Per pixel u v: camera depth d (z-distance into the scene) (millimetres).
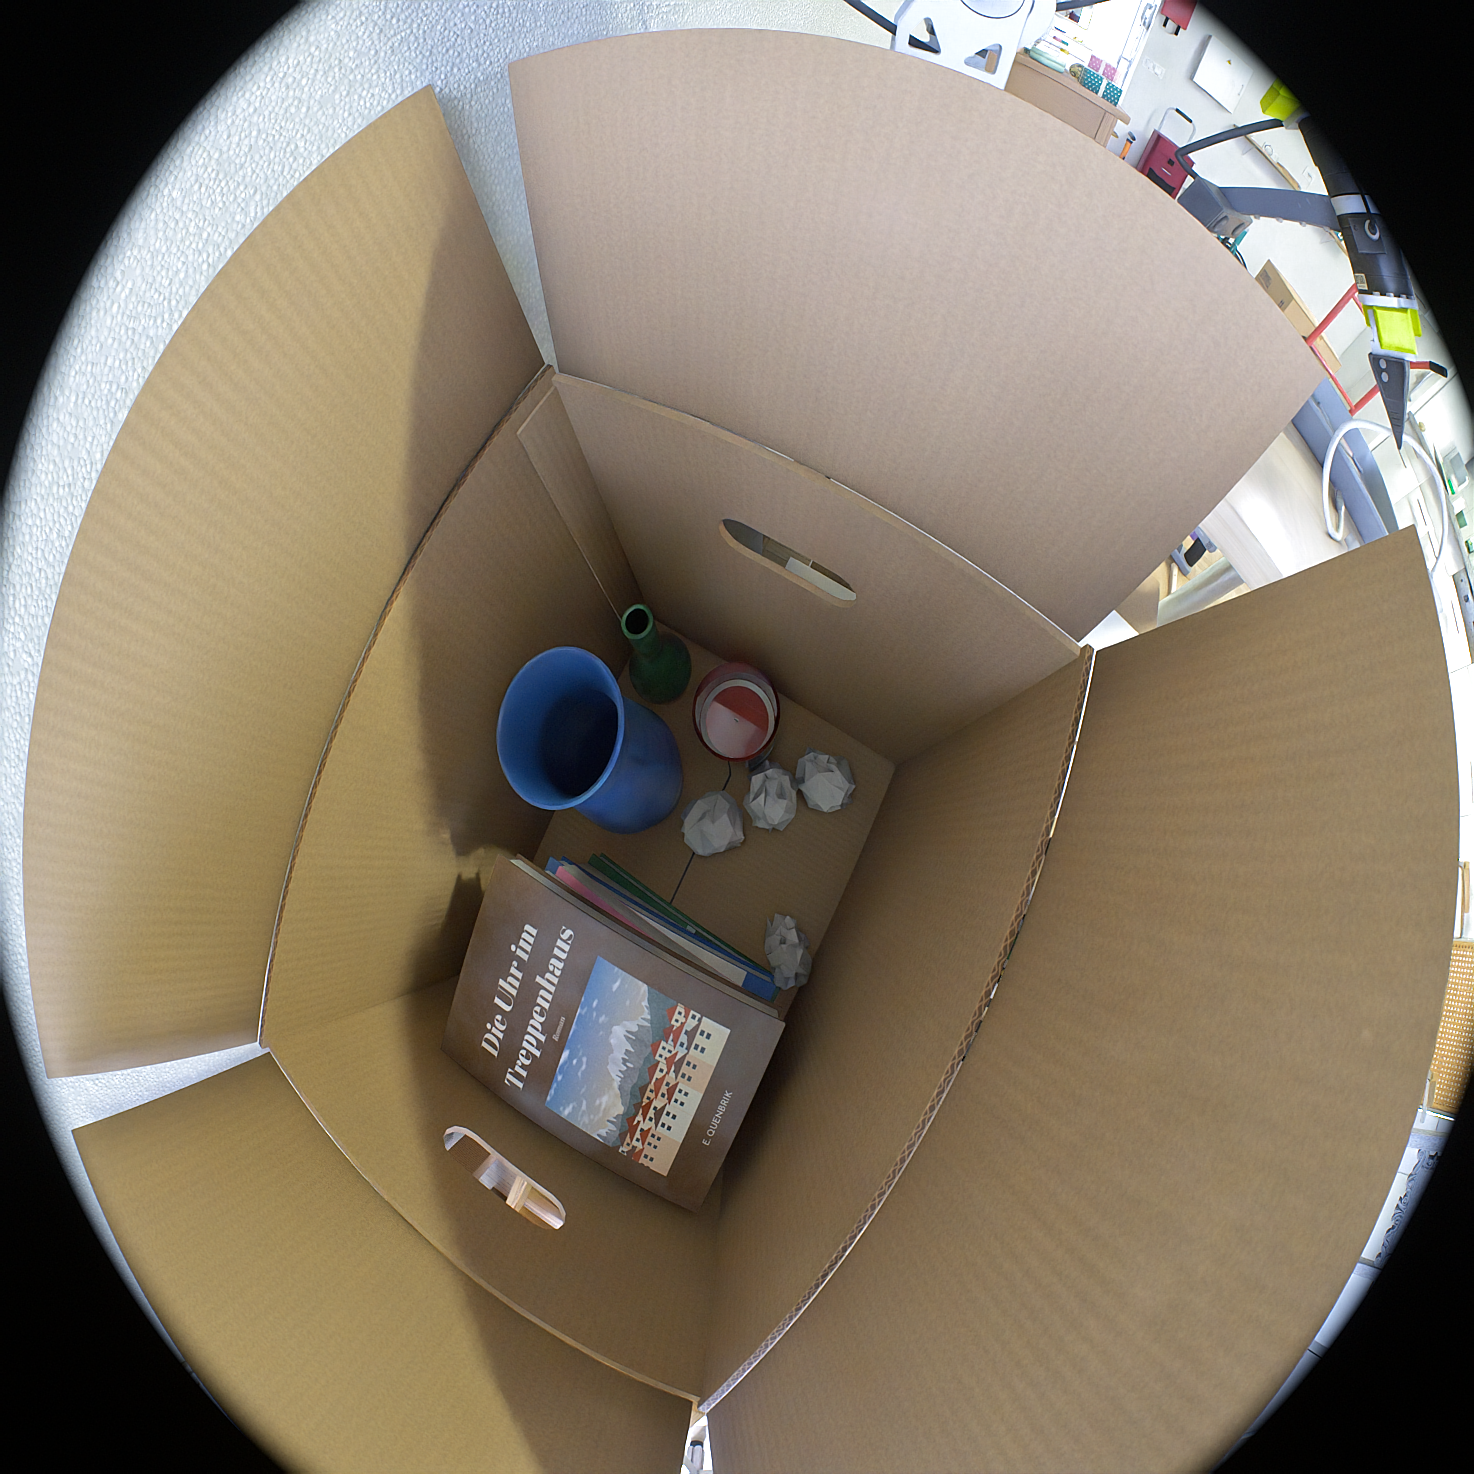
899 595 236
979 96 51
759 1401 104
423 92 53
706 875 470
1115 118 372
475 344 160
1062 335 96
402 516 172
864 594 255
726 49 61
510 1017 273
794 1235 174
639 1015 275
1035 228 75
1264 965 59
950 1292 88
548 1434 74
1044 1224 80
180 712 87
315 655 152
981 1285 82
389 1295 94
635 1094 265
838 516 209
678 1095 266
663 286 149
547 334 217
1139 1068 82
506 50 67
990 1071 135
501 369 182
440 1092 240
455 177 94
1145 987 94
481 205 125
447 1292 117
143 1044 60
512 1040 270
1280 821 67
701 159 98
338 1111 159
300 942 175
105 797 52
